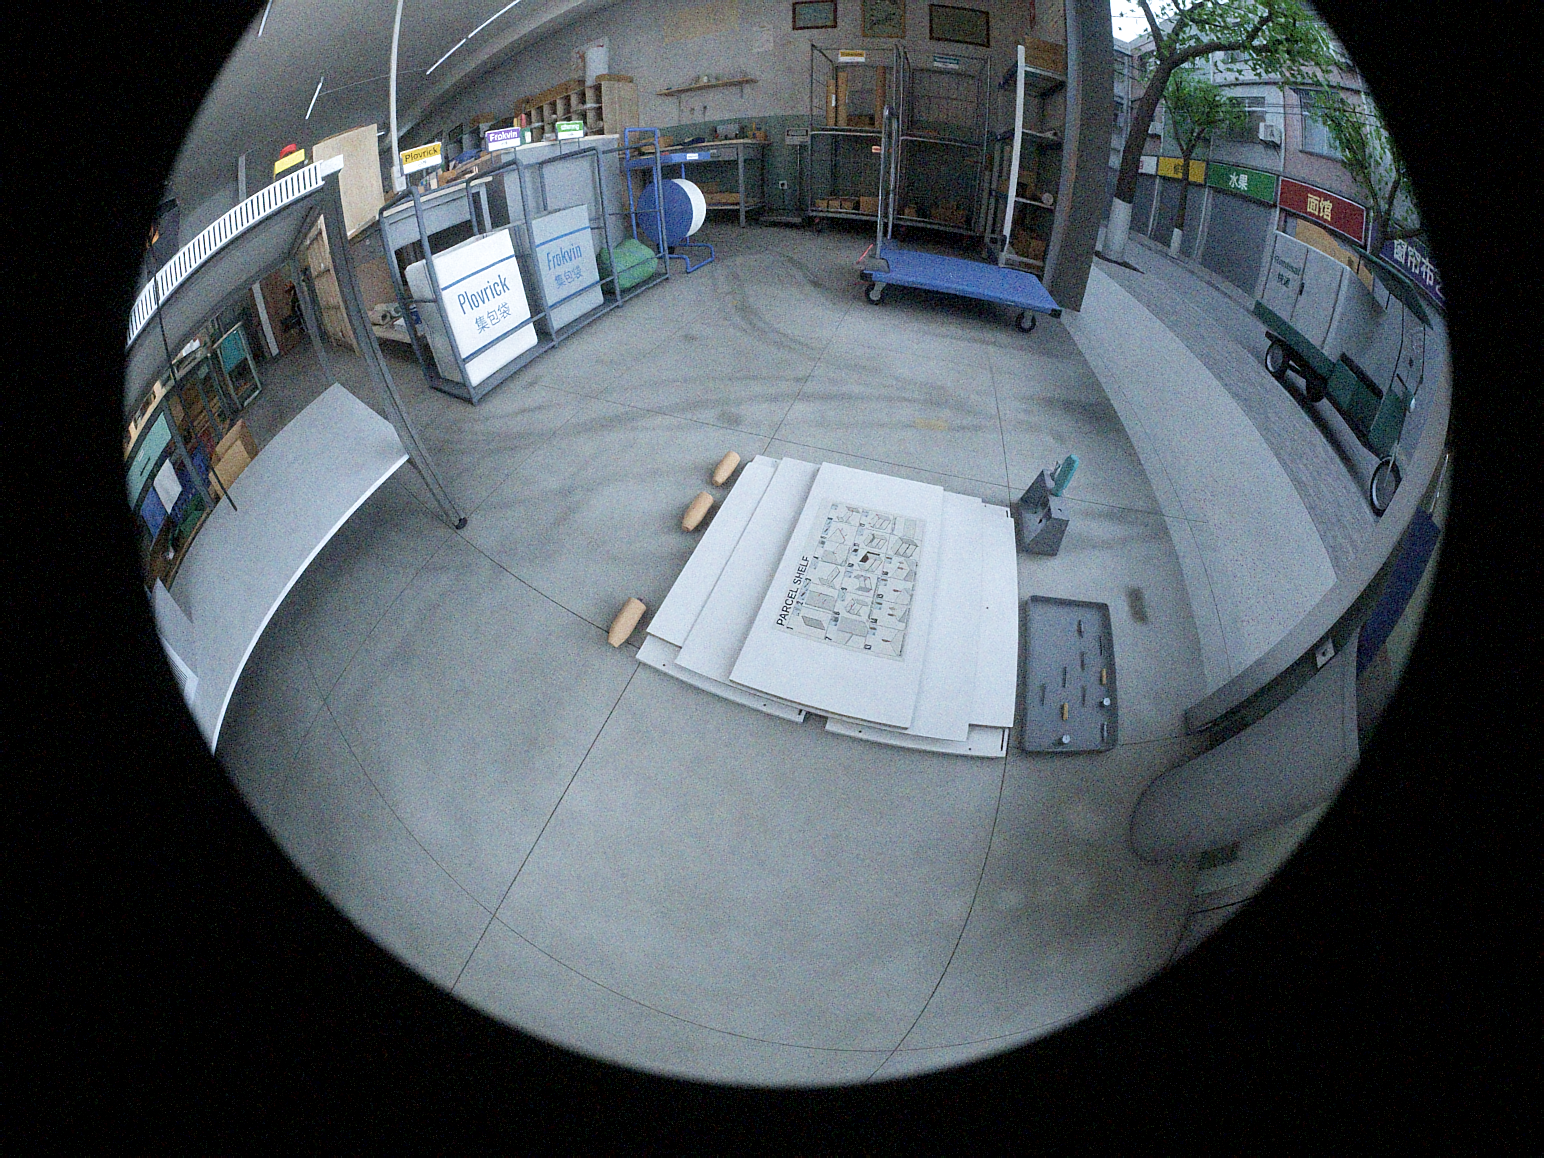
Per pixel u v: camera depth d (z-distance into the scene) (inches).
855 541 28.21
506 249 47.83
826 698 19.10
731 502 32.31
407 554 25.81
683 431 41.81
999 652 21.03
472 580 25.27
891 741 17.74
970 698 18.74
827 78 116.93
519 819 11.68
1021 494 33.89
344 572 21.87
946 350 57.32
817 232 127.60
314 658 13.28
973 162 96.54
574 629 23.51
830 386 48.84
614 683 20.74
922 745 17.31
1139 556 26.39
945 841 12.48
